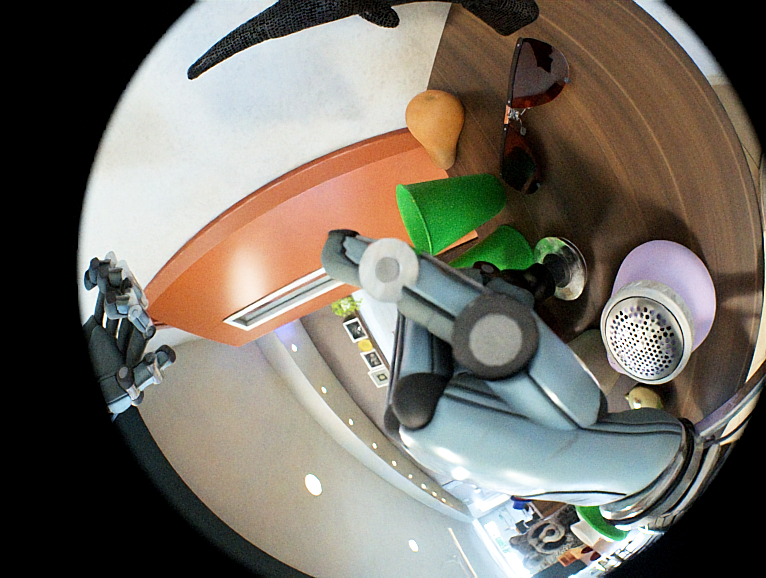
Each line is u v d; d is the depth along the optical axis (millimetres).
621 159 91
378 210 604
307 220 495
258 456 861
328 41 120
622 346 81
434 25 142
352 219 581
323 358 2613
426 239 258
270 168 258
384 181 524
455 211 199
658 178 71
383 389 2915
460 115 197
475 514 4753
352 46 140
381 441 2759
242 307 603
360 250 67
